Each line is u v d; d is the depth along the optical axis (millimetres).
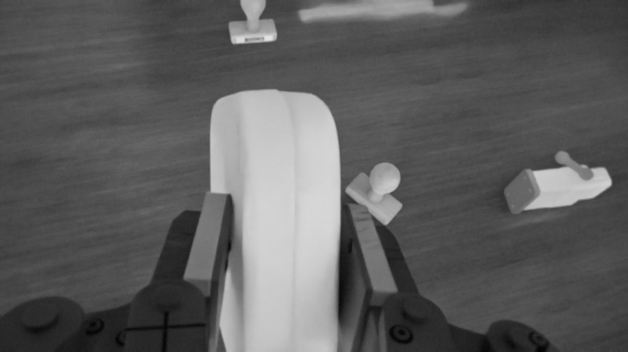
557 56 702
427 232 532
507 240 541
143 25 628
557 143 620
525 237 545
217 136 143
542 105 650
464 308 495
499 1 747
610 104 668
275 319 101
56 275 458
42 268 460
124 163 526
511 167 592
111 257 473
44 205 491
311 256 102
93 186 508
